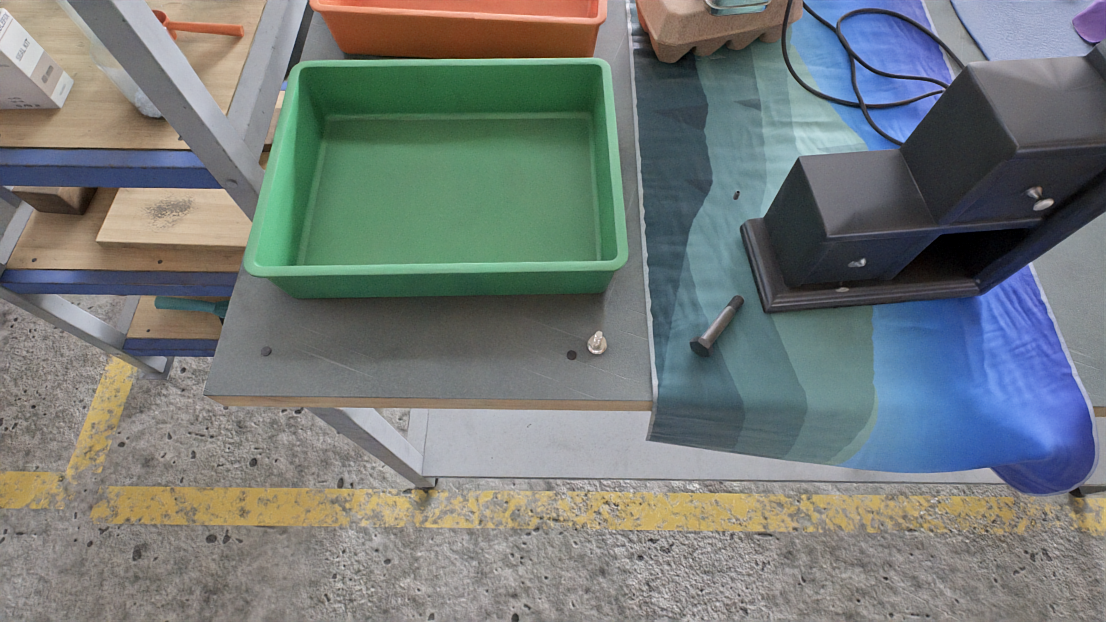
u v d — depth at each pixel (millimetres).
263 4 839
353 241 608
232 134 689
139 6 533
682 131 685
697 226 625
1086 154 414
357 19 681
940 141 476
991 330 573
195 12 830
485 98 667
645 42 751
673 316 577
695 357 558
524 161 658
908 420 540
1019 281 598
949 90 462
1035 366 557
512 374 550
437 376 548
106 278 998
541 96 667
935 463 553
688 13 674
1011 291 593
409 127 679
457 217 623
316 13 772
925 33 764
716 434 603
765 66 734
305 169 624
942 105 470
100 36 531
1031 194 454
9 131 728
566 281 552
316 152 653
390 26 688
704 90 715
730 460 1164
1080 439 528
